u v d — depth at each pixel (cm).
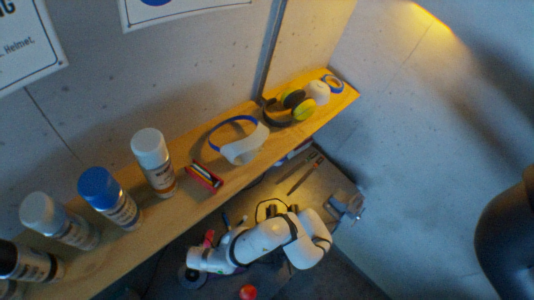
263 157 62.8
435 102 73.8
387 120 95.1
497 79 51.3
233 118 67.1
